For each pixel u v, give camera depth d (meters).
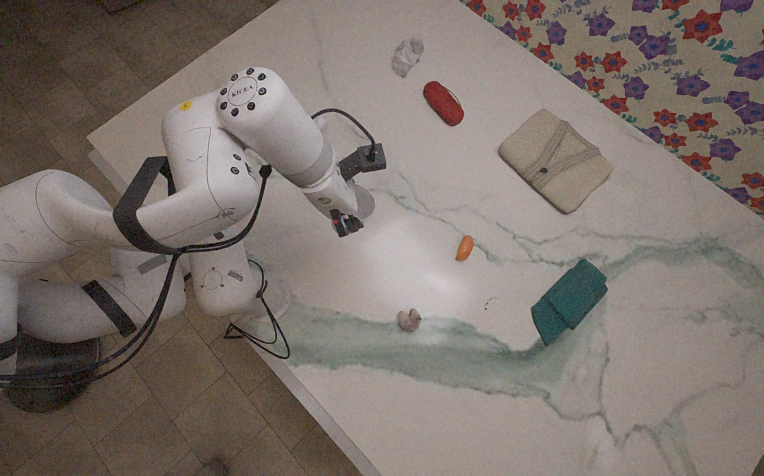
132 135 0.986
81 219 0.298
